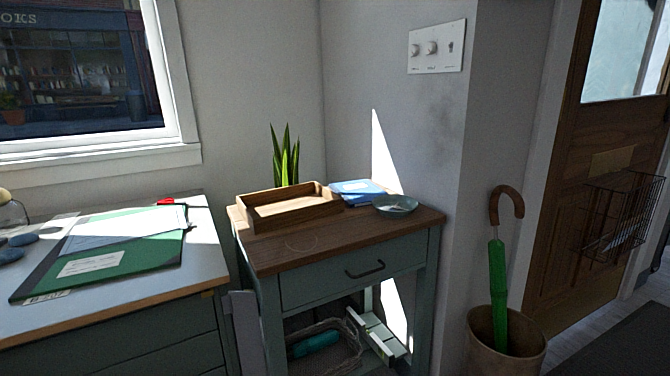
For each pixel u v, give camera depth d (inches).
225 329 29.64
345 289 31.10
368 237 29.99
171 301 26.67
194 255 30.89
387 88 40.50
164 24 44.02
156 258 29.88
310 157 60.81
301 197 40.14
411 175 39.17
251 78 51.90
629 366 50.18
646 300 64.72
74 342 23.97
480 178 33.87
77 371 24.65
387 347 45.84
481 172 33.67
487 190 35.01
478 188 34.19
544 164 37.49
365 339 47.14
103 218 39.49
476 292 39.75
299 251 27.94
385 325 51.92
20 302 24.91
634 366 50.15
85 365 24.80
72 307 24.13
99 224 37.28
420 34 33.41
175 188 51.25
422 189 37.76
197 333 28.45
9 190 41.91
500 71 30.74
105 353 25.25
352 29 45.49
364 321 50.91
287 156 48.93
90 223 37.66
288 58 53.73
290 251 27.99
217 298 28.37
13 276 28.45
